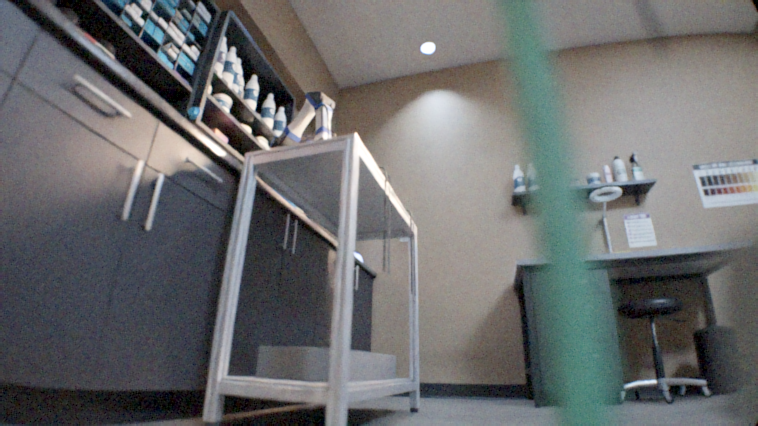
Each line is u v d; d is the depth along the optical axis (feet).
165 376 3.358
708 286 7.238
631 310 6.474
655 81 9.443
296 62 9.753
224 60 6.226
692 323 7.244
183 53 5.695
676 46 9.599
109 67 2.943
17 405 2.228
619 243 8.337
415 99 11.646
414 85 11.864
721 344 5.837
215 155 4.278
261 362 3.936
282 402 5.663
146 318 3.240
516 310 8.530
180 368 3.548
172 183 3.695
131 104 3.261
